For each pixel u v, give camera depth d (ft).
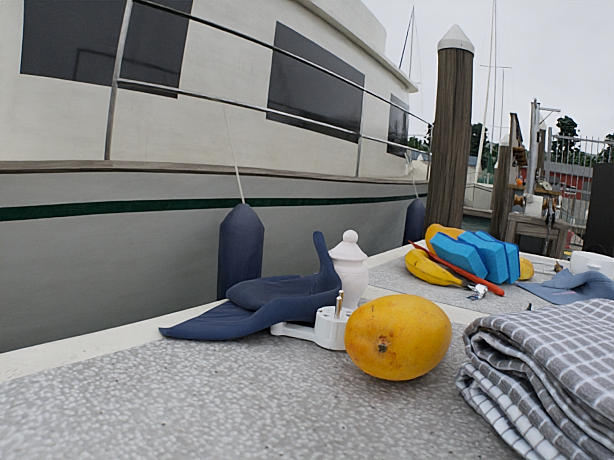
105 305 4.817
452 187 6.957
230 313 1.166
